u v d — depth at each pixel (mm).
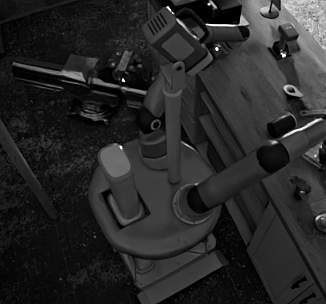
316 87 1883
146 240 1444
